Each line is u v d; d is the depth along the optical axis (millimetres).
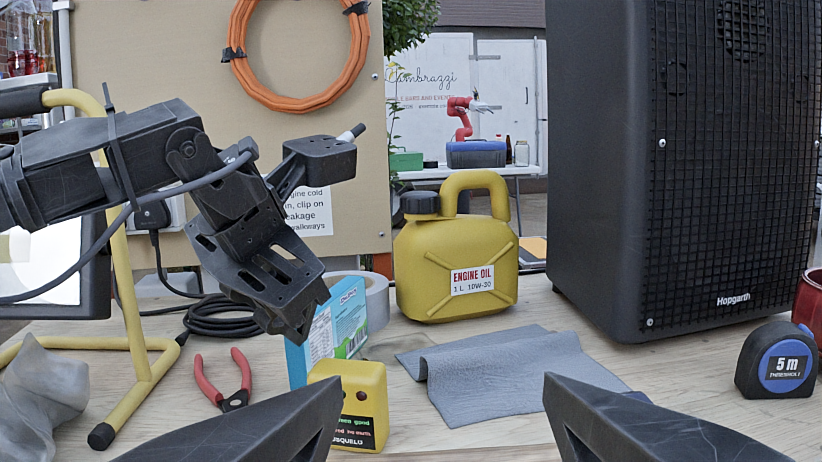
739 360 426
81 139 265
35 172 247
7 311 415
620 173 486
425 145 5276
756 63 472
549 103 681
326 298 352
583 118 568
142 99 712
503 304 644
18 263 420
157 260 708
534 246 3013
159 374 491
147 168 282
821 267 478
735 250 514
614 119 488
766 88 471
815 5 464
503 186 647
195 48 708
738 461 67
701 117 471
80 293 454
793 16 470
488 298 635
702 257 505
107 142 260
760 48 466
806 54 483
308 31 727
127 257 443
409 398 464
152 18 688
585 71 549
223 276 358
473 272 615
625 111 468
